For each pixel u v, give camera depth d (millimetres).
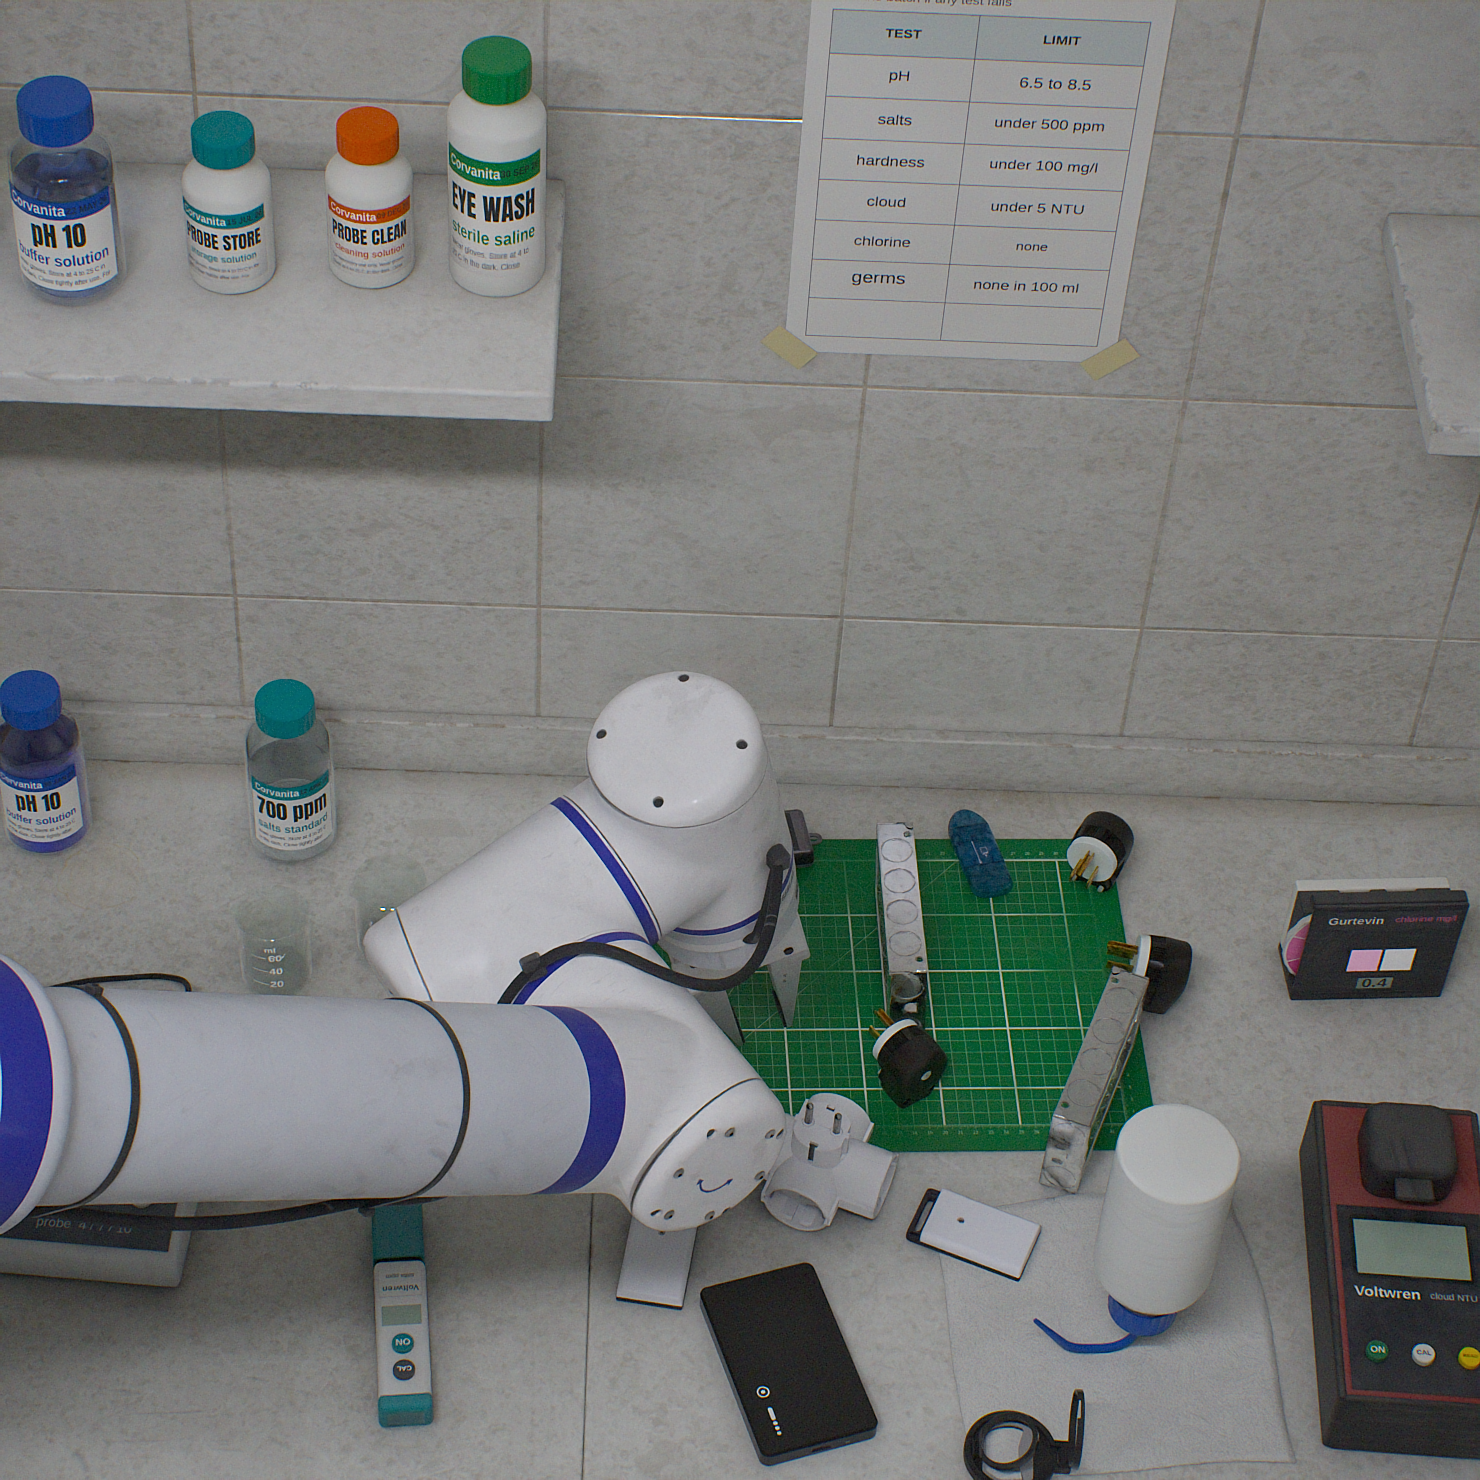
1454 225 2046
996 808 2403
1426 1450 2044
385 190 1905
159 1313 2077
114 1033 1497
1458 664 2340
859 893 2337
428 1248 2120
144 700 2365
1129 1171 1934
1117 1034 2170
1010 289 2097
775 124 2008
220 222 1902
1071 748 2382
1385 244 2052
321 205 2004
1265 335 2126
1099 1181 2182
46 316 1921
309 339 1919
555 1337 2079
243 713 2361
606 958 1834
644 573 2276
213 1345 2063
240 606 2299
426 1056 1637
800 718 2379
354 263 1938
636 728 1872
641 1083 1749
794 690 2359
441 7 1948
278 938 2287
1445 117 2005
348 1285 2098
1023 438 2189
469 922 1860
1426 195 2046
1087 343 2128
